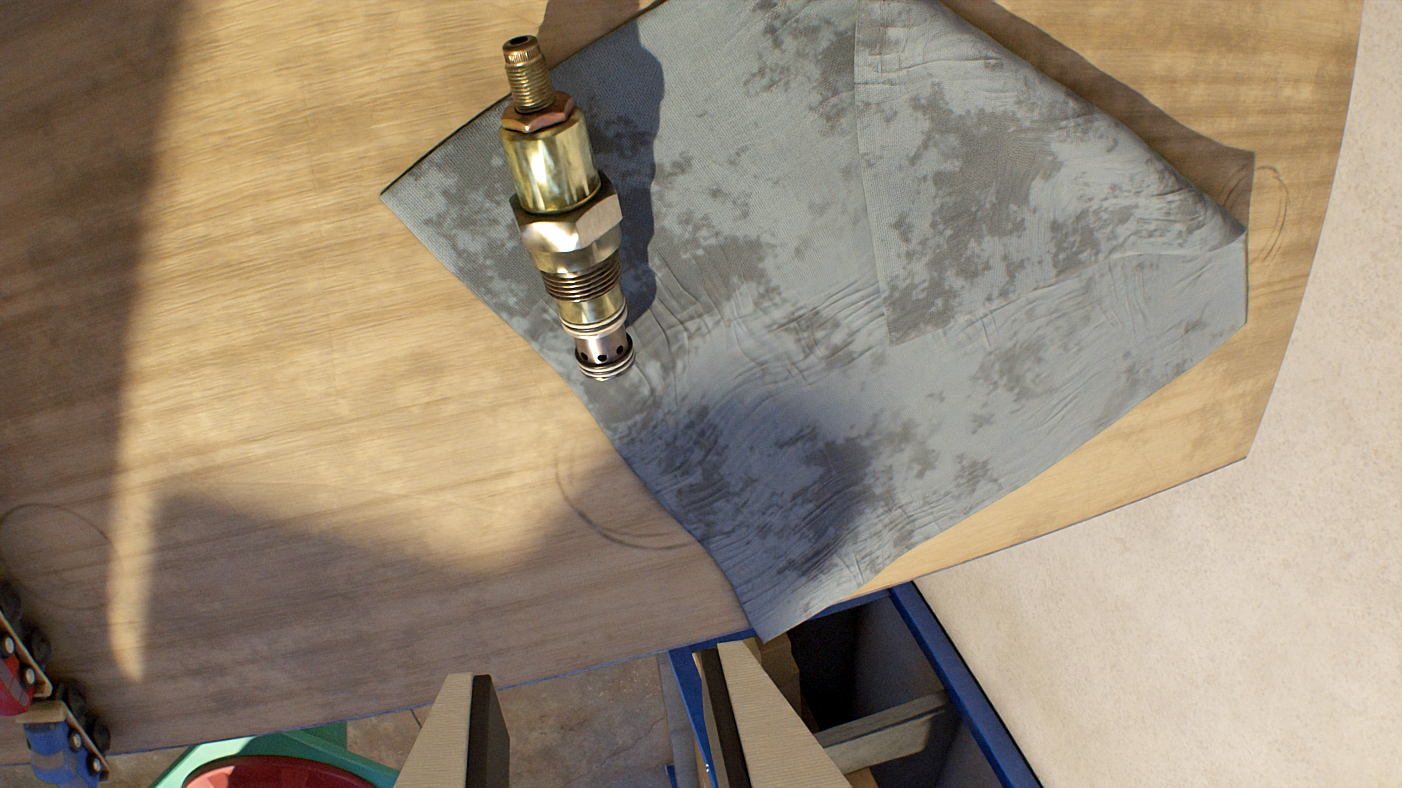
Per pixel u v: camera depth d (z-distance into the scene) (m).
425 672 0.393
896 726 1.209
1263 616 0.592
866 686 1.736
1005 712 1.119
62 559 0.299
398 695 0.399
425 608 0.368
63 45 0.196
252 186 0.243
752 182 0.289
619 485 0.355
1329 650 0.512
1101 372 0.397
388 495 0.327
